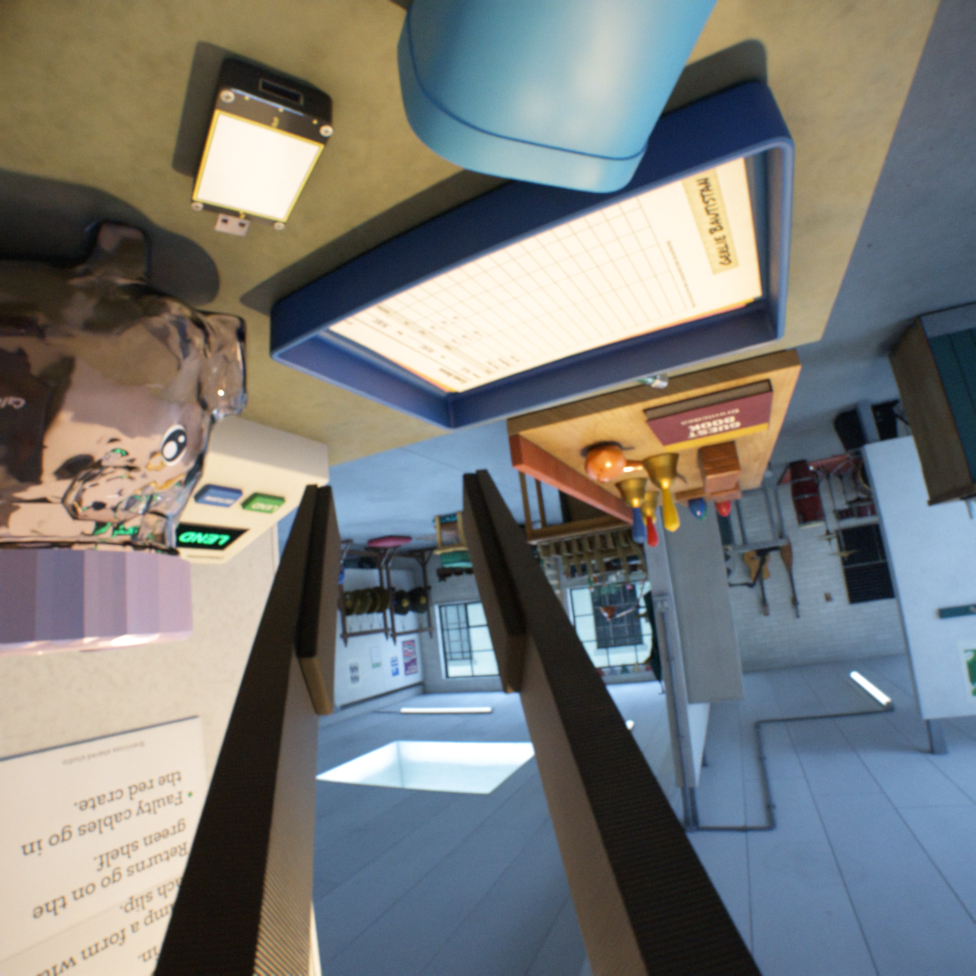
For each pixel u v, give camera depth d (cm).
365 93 15.2
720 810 293.6
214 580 57.1
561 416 64.3
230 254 21.9
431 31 9.8
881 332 241.8
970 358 211.8
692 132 16.2
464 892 243.2
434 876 262.8
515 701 755.0
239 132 14.5
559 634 5.1
